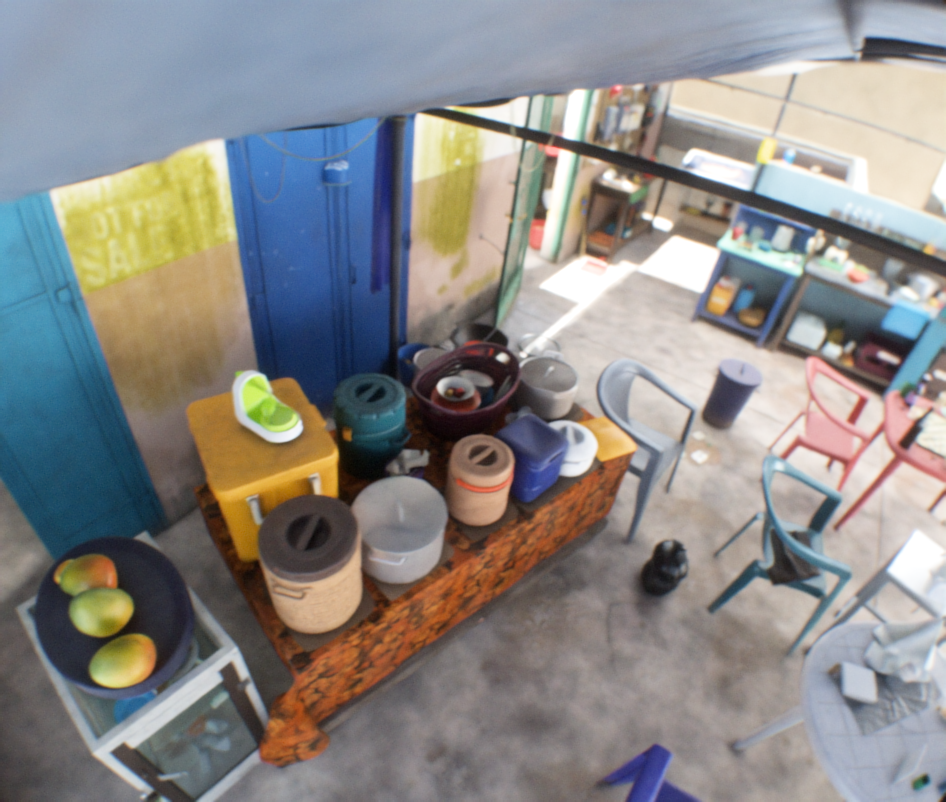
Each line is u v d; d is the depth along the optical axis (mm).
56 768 1762
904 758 1435
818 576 2347
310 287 2829
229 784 1778
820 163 5848
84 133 324
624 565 2821
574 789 1962
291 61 342
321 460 1700
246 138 2121
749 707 2258
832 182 4314
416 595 1817
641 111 5577
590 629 2516
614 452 2421
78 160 487
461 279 4148
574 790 1959
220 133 510
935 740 1478
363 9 255
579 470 2283
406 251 3398
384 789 1906
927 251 3952
